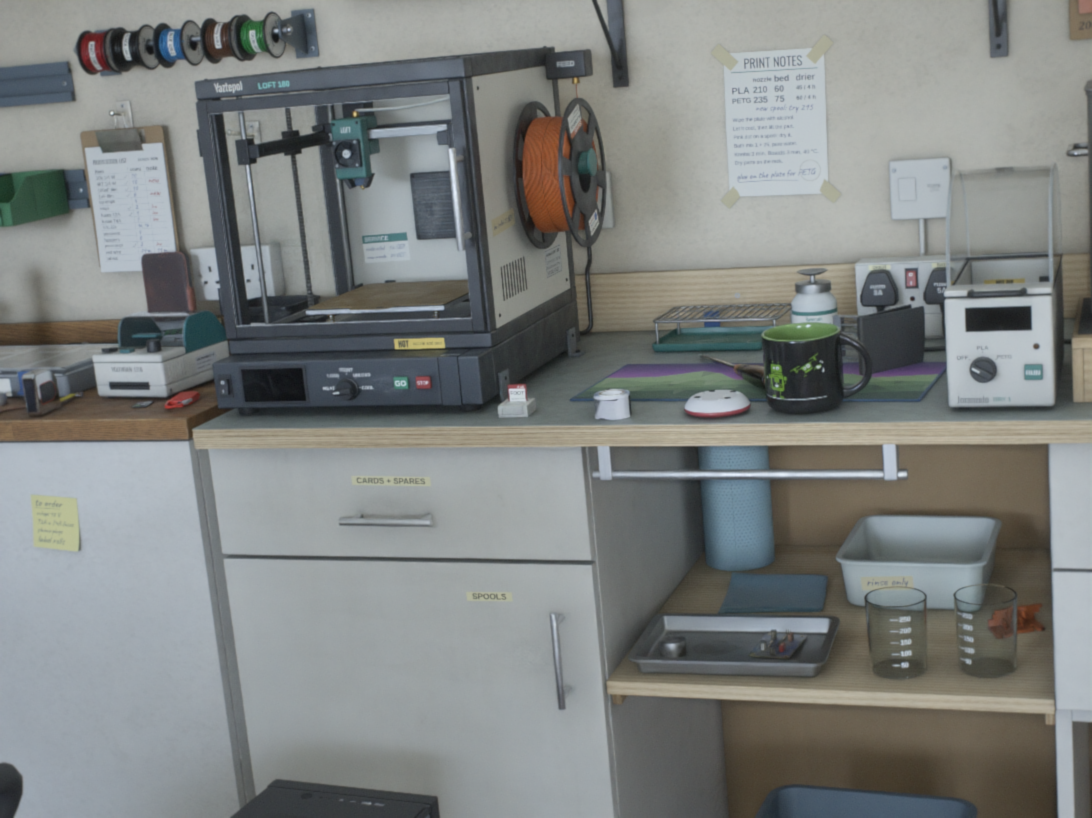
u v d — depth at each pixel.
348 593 2.215
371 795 2.020
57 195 2.868
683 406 2.078
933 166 2.423
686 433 1.991
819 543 2.595
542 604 2.128
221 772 2.406
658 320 2.599
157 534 2.346
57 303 2.966
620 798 2.188
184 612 2.362
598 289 2.619
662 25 2.512
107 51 2.703
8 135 2.918
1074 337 1.902
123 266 2.877
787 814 2.382
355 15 2.663
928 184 2.431
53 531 2.399
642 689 2.121
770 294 2.534
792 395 1.970
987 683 2.019
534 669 2.153
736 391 2.037
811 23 2.443
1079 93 2.349
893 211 2.456
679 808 2.463
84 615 2.419
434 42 2.632
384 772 2.262
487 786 2.216
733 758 2.726
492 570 2.140
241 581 2.264
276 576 2.244
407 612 2.193
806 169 2.491
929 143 2.429
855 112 2.452
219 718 2.386
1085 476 1.876
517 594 2.136
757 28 2.469
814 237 2.514
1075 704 1.940
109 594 2.396
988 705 1.983
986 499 2.497
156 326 2.579
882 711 2.626
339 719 2.265
